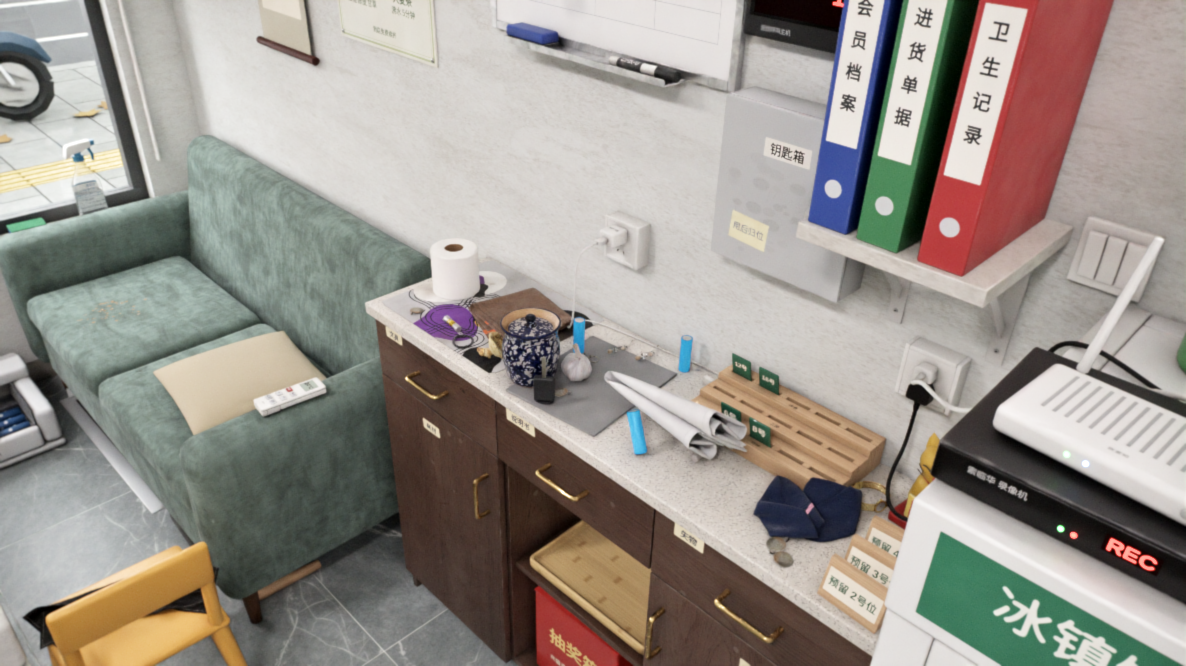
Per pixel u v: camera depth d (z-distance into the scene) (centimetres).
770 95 129.2
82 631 155.7
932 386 125.4
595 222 171.6
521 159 181.3
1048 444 71.2
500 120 181.8
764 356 152.0
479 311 175.9
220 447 183.6
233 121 281.5
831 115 98.9
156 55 286.2
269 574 203.8
